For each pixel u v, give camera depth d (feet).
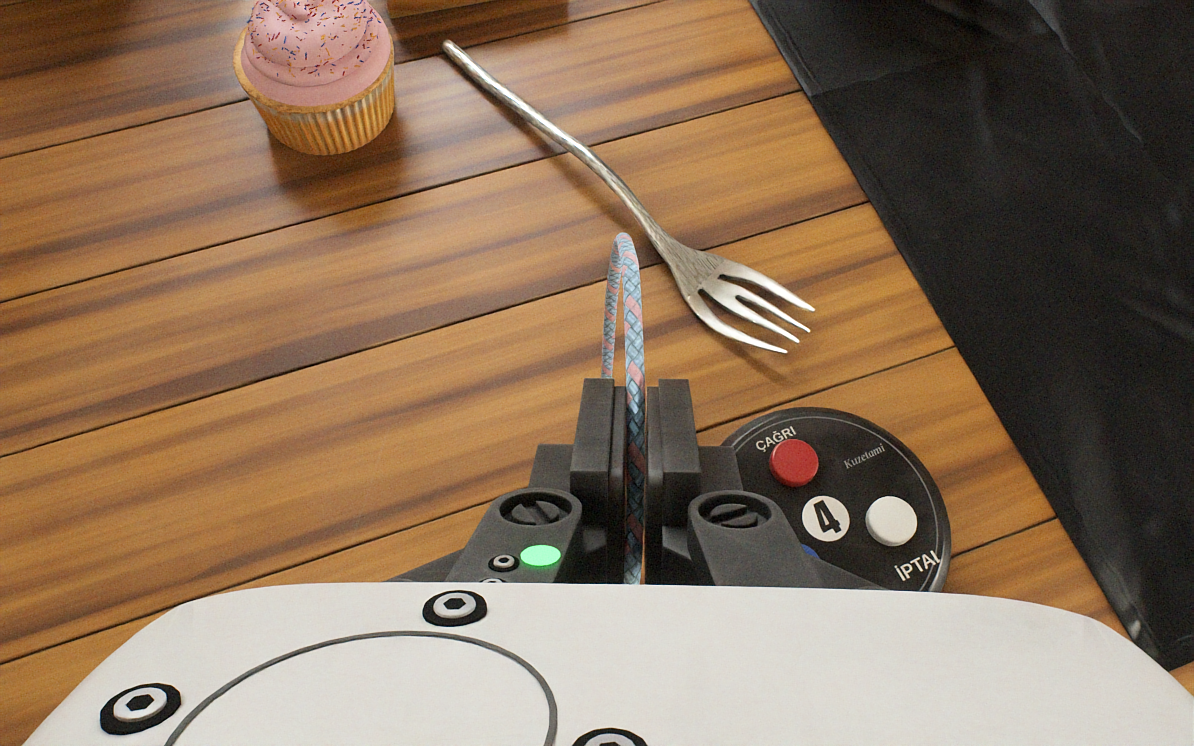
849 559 1.030
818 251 1.307
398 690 0.259
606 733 0.236
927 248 1.312
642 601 0.310
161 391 1.175
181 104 1.375
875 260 1.304
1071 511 1.151
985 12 1.518
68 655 1.033
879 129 1.402
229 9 1.460
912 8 1.515
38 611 1.053
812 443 1.089
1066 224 1.339
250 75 1.258
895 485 1.070
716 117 1.405
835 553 1.033
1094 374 1.236
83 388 1.173
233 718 0.251
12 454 1.135
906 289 1.286
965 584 1.109
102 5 1.453
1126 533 1.142
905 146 1.390
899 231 1.322
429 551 1.100
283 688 0.263
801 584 0.365
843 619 0.300
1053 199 1.358
